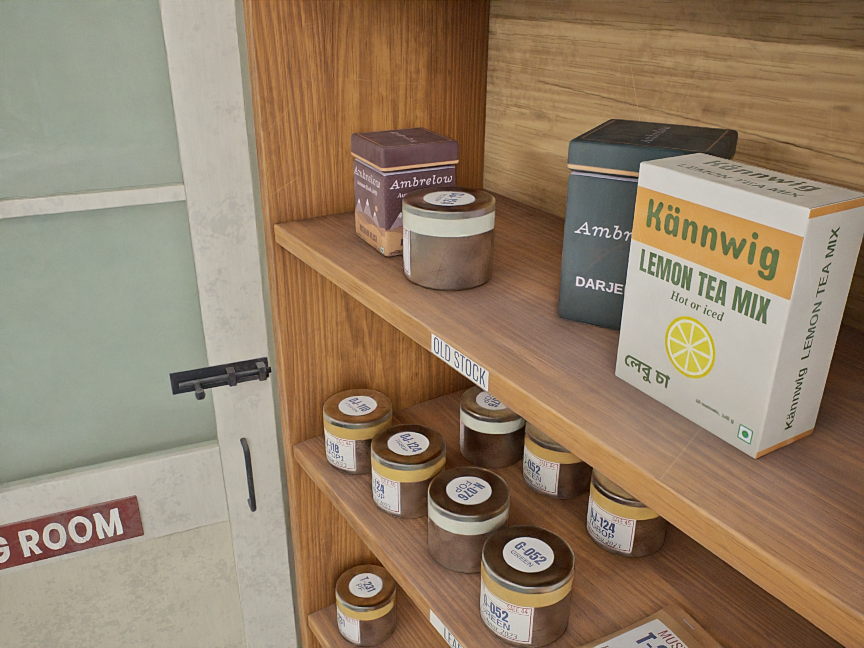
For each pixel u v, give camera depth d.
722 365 0.423
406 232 0.633
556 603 0.624
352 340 0.902
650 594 0.694
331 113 0.784
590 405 0.468
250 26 0.714
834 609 0.327
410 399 0.985
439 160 0.685
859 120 0.535
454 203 0.623
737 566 0.367
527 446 0.819
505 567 0.629
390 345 0.935
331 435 0.844
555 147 0.802
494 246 0.733
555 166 0.809
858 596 0.327
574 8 0.735
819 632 0.655
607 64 0.716
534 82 0.807
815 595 0.333
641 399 0.475
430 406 0.988
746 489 0.394
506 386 0.498
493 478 0.738
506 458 0.862
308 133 0.779
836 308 0.402
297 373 0.877
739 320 0.406
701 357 0.435
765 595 0.694
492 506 0.700
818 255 0.375
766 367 0.398
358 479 0.847
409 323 0.591
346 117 0.795
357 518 0.787
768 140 0.596
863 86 0.527
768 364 0.396
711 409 0.436
